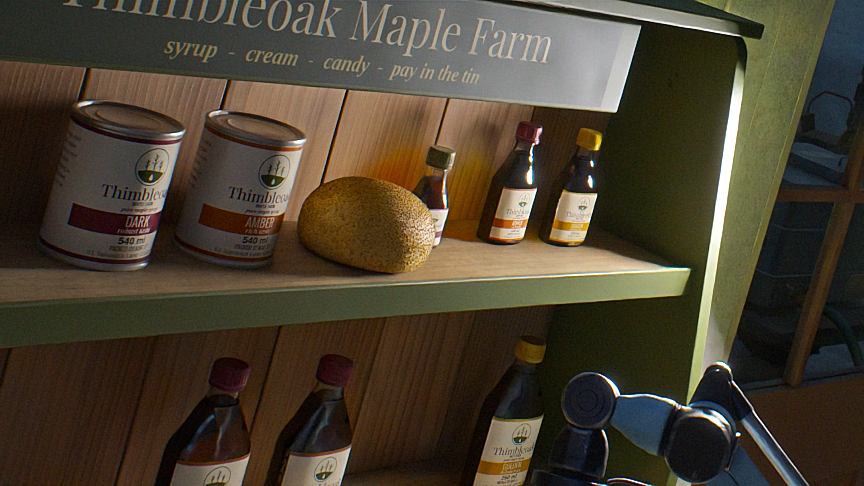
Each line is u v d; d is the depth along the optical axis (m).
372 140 1.569
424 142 1.627
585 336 1.854
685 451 1.314
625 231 1.835
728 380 1.375
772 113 2.174
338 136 1.532
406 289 1.406
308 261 1.404
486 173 1.716
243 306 1.263
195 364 1.474
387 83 1.348
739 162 2.143
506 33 1.447
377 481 1.678
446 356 1.751
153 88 1.352
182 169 1.399
